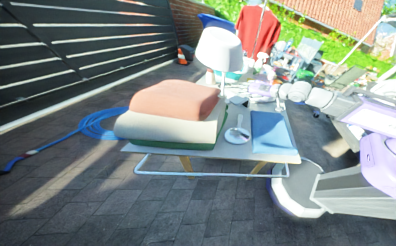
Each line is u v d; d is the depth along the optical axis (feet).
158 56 6.639
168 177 2.913
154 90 0.996
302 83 1.148
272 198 3.025
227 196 2.973
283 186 2.842
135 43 5.187
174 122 1.028
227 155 1.359
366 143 1.645
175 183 2.864
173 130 1.013
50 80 3.186
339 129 5.070
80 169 2.560
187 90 1.163
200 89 1.240
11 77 2.649
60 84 3.376
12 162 2.305
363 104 1.011
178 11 8.050
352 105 1.063
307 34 16.287
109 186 2.492
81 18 3.454
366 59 19.524
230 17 14.581
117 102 4.132
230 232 2.500
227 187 3.125
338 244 2.891
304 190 2.920
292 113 7.192
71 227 1.988
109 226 2.108
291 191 2.806
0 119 2.606
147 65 5.987
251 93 1.400
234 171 3.497
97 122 3.367
